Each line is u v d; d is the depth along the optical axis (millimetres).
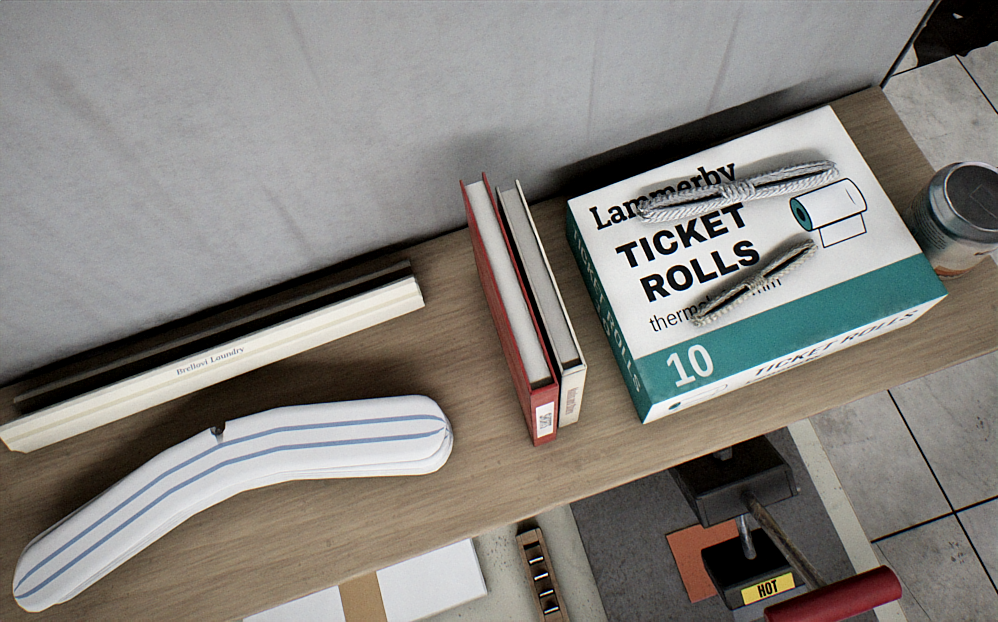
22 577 711
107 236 666
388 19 545
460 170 752
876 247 701
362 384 788
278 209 712
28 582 709
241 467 729
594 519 1251
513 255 609
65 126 538
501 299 595
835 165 729
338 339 811
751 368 670
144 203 642
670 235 730
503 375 774
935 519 1997
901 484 2039
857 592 766
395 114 643
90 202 619
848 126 842
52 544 720
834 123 758
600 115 745
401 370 789
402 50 578
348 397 784
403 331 806
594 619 1252
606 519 1248
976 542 1963
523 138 737
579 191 849
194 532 747
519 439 746
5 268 660
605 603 1198
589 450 734
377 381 787
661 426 735
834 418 2128
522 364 572
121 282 737
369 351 802
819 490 1291
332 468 721
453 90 639
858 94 857
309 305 818
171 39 500
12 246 637
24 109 513
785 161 747
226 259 760
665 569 1208
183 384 783
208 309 839
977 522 1981
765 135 762
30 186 580
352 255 835
